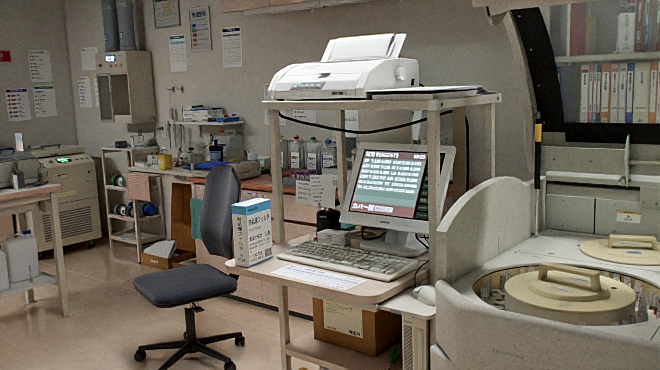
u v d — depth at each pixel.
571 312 1.385
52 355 3.437
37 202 3.911
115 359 3.357
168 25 5.143
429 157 1.860
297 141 4.099
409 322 1.973
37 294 4.473
